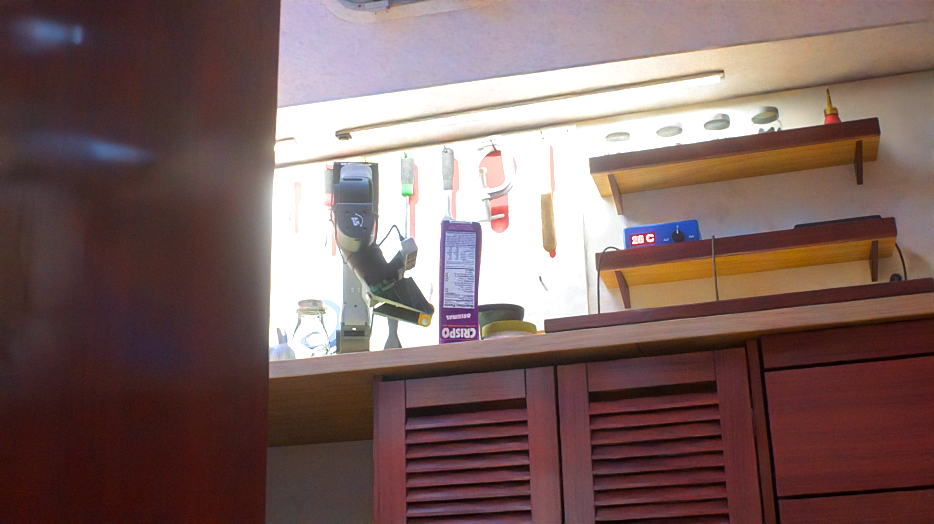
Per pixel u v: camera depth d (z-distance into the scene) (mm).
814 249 2079
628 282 2244
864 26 2079
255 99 616
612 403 1618
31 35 424
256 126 614
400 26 2249
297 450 2356
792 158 2180
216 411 532
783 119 2286
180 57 538
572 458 1602
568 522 1575
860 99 2251
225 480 533
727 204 2266
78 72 452
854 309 1525
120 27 488
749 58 2177
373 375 1748
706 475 1544
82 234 443
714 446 1550
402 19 2245
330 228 2502
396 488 1665
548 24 2192
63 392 419
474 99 2317
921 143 2187
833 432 1505
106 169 465
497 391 1666
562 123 2438
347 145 2516
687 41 2148
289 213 2506
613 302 2273
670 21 2146
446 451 1661
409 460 1686
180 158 527
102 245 456
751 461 1528
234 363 556
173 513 484
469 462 1649
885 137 2212
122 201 474
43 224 419
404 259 1861
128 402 461
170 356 498
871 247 2060
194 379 516
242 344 567
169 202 513
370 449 2310
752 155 2162
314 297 2461
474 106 2348
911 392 1491
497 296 2336
